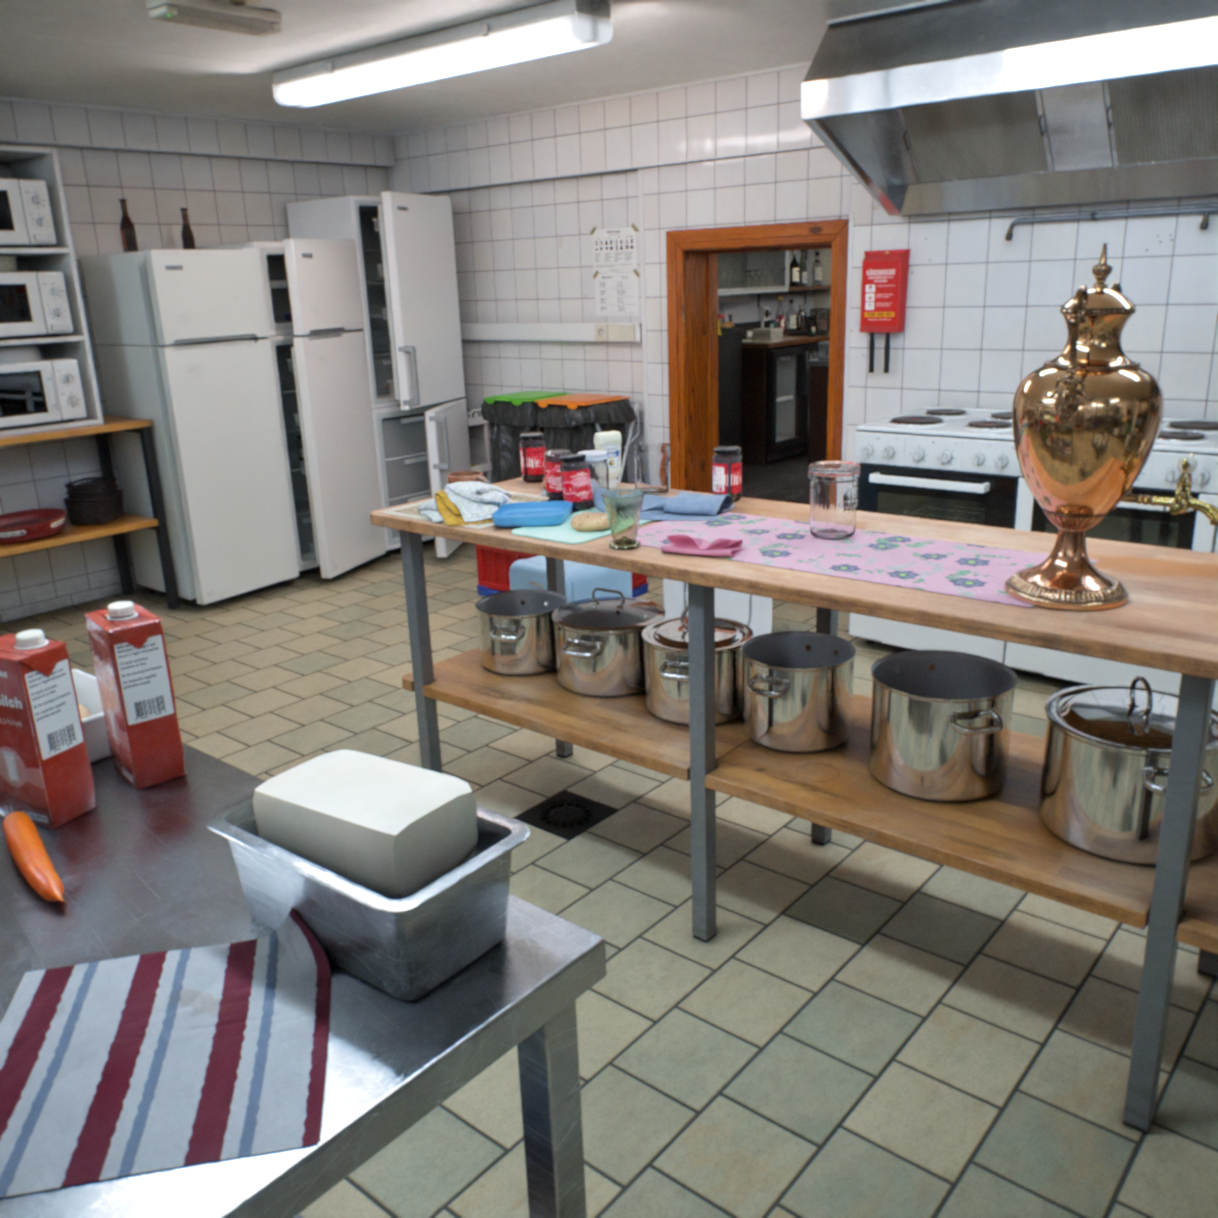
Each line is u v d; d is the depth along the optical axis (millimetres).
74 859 1077
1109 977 2187
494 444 5557
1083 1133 1799
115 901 1000
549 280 5587
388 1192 1731
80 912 984
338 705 3752
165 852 1084
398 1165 1784
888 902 2472
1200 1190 1681
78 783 1159
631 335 5256
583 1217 1000
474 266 5907
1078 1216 1645
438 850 862
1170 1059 1957
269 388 4995
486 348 6006
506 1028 834
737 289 7673
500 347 5934
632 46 3906
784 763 2255
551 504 2580
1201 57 2826
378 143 5863
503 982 864
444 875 834
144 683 1200
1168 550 2065
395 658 4203
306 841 877
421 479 6213
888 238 4283
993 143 3738
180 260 4526
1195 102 3294
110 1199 670
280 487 5126
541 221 5523
